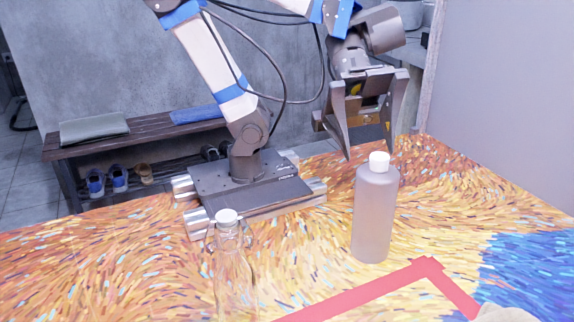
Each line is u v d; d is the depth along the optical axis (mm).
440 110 963
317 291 579
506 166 823
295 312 547
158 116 2223
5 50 3672
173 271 619
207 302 565
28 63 1910
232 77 640
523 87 747
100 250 663
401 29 595
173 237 690
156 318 542
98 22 1959
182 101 2330
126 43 2058
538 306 546
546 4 671
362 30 623
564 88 676
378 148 963
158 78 2210
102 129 2017
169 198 794
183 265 630
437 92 959
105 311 553
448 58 902
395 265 622
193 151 2510
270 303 562
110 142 1949
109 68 2078
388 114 591
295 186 741
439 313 541
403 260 631
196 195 787
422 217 726
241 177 729
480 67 827
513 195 781
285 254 648
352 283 591
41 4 1824
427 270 611
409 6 2241
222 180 745
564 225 697
